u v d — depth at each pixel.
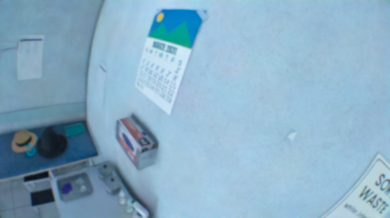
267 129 0.265
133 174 0.674
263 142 0.273
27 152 0.558
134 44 0.518
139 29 0.490
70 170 1.256
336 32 0.152
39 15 0.439
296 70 0.217
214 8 0.293
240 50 0.276
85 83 1.192
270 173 0.267
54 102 0.957
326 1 0.144
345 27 0.137
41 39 0.578
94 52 0.967
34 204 0.503
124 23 0.575
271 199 0.267
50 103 0.918
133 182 0.700
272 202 0.266
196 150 0.381
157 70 0.434
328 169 0.191
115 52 0.648
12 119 0.524
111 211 0.544
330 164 0.188
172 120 0.422
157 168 0.513
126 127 0.488
